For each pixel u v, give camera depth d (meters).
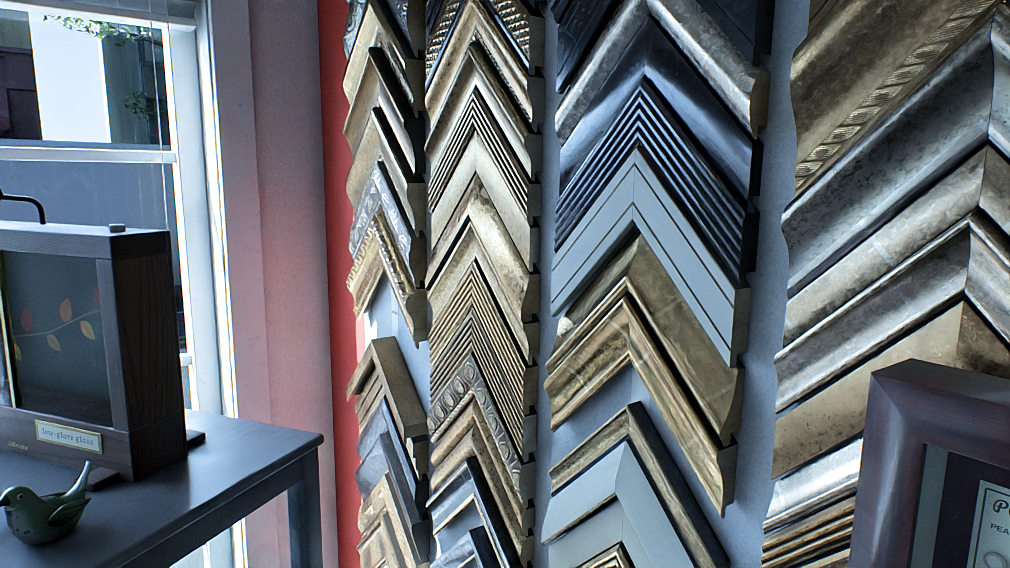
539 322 0.740
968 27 0.364
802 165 0.448
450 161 0.831
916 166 0.393
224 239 1.186
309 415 1.348
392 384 1.001
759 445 0.523
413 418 0.982
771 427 0.512
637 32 0.563
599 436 0.650
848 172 0.414
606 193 0.603
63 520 0.575
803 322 0.463
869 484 0.351
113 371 0.666
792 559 0.486
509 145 0.732
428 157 0.916
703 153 0.520
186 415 0.875
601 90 0.605
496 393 0.791
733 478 0.541
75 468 0.715
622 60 0.581
